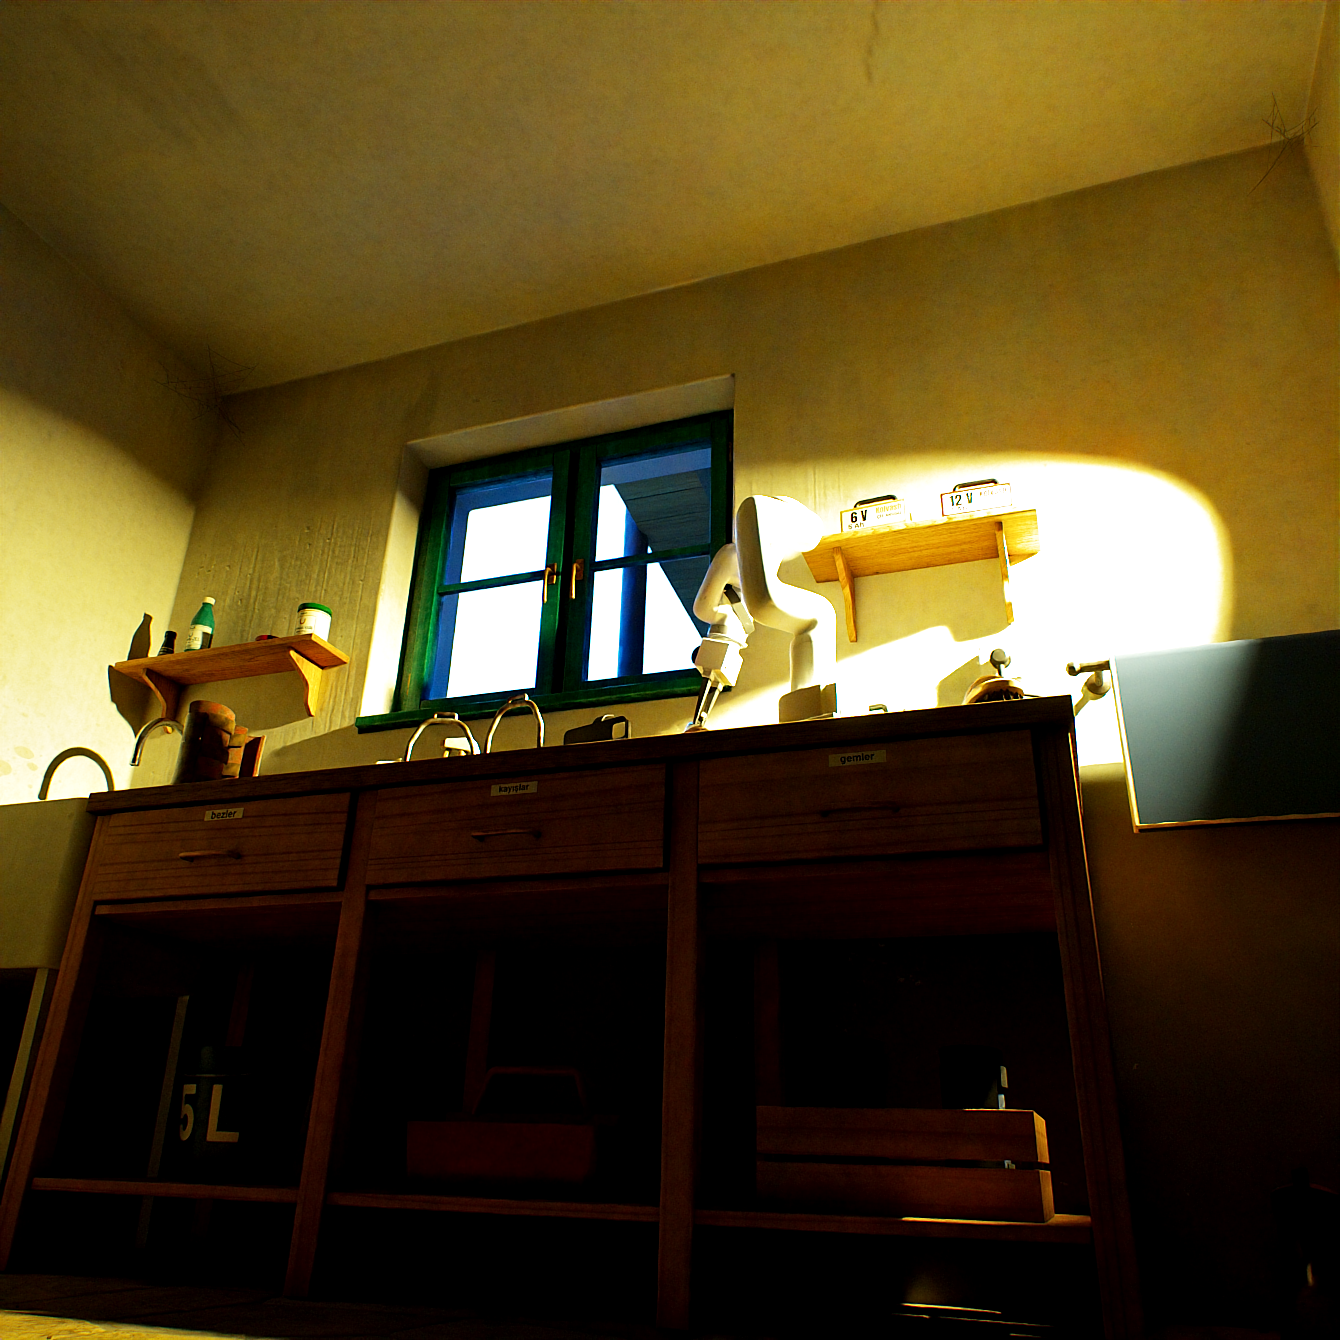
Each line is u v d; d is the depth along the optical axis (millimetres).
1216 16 2341
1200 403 2415
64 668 2921
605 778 1865
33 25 2442
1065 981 1507
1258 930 1968
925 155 2682
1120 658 2139
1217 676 2059
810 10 2355
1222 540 2276
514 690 2884
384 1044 2480
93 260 3086
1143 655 2126
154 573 3259
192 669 3035
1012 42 2408
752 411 2837
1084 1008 1486
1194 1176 1857
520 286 3129
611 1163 1805
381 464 3234
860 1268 1975
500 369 3219
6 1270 1908
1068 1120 1954
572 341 3164
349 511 3202
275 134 2685
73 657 2952
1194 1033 1940
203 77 2549
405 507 3201
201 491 3467
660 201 2836
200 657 2959
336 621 3044
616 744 1873
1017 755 1639
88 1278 1872
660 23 2393
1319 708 1975
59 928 2201
